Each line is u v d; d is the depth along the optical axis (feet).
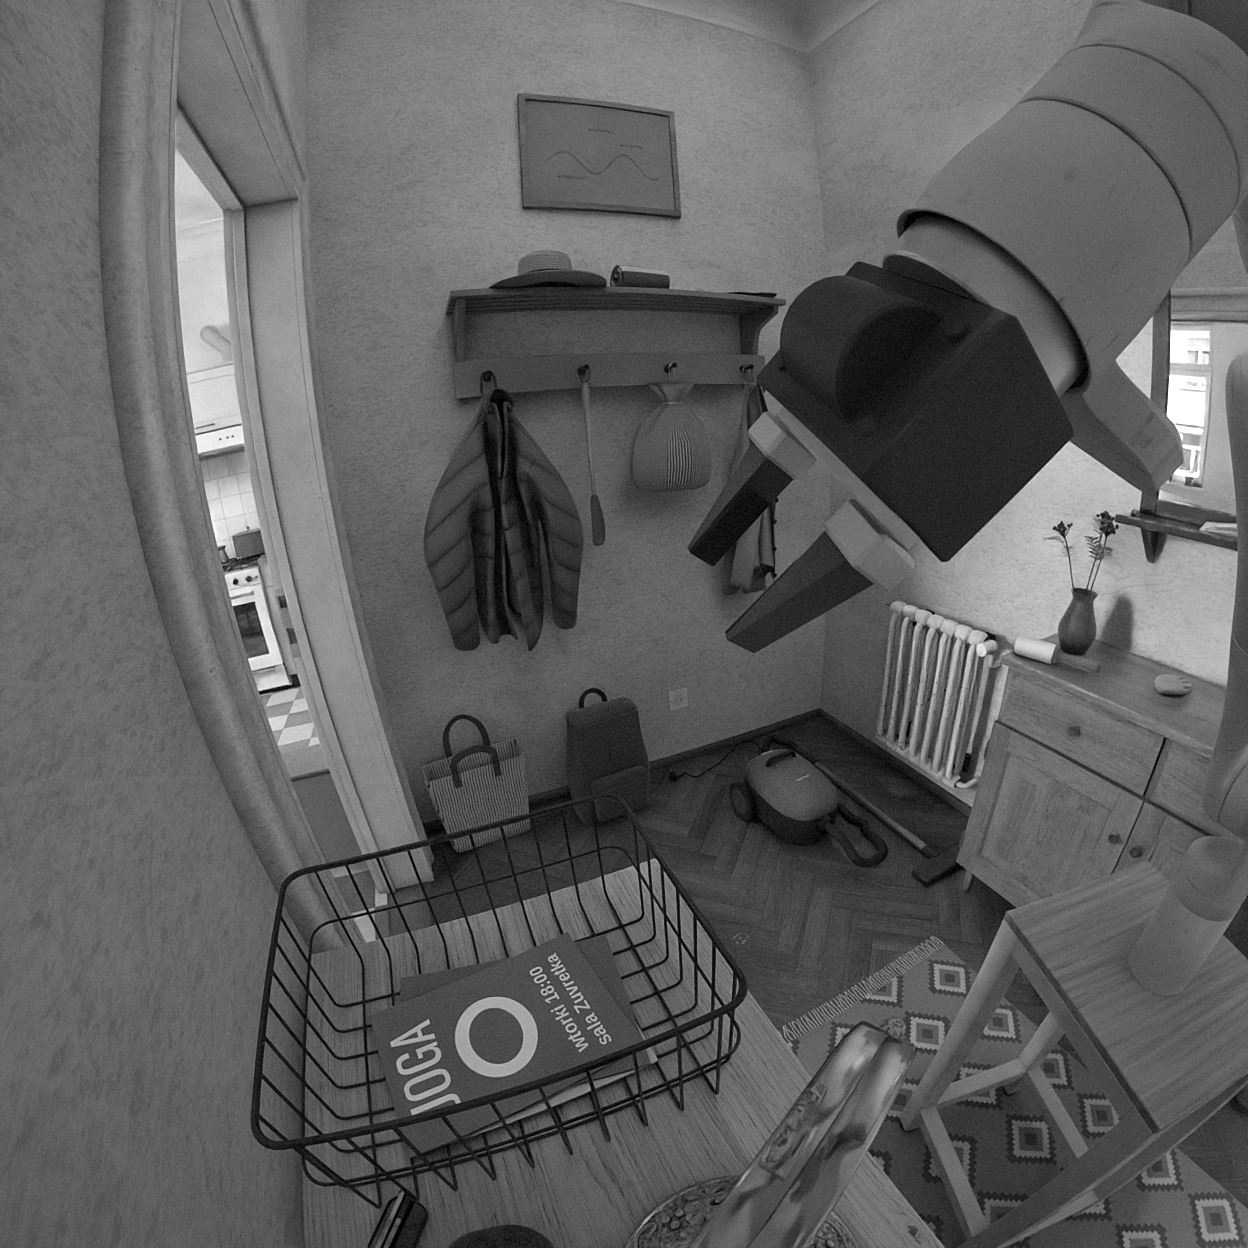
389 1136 1.042
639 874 1.675
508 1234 0.720
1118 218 0.276
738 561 6.584
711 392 6.294
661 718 7.503
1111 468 0.496
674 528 6.683
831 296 0.417
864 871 5.519
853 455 0.414
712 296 5.123
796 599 0.499
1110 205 0.274
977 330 0.344
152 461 1.139
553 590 5.873
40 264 0.648
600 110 4.580
